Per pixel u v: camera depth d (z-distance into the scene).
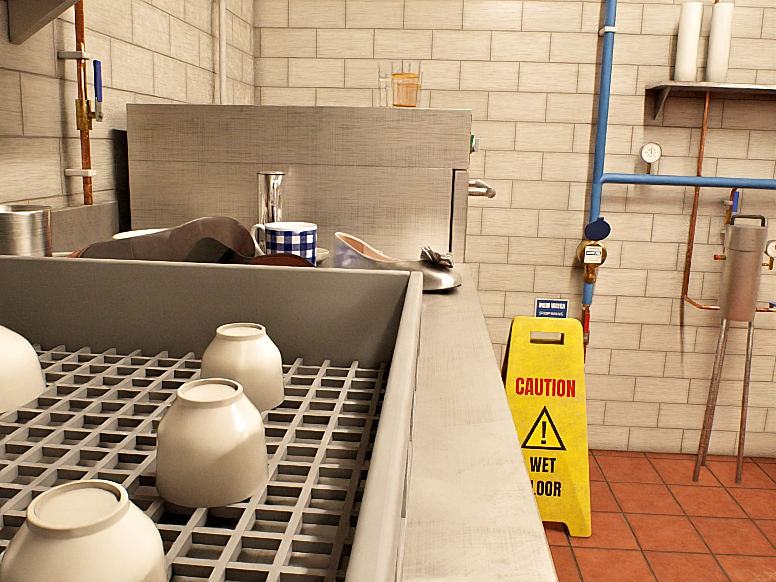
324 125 1.233
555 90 2.208
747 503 2.075
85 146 1.119
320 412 0.530
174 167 1.272
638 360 2.370
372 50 2.231
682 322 2.329
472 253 2.342
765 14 2.105
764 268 2.268
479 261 2.346
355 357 0.623
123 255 0.894
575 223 2.291
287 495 0.391
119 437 0.453
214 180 1.271
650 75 2.173
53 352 0.624
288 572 0.310
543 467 1.897
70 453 0.420
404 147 1.229
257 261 0.745
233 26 2.020
